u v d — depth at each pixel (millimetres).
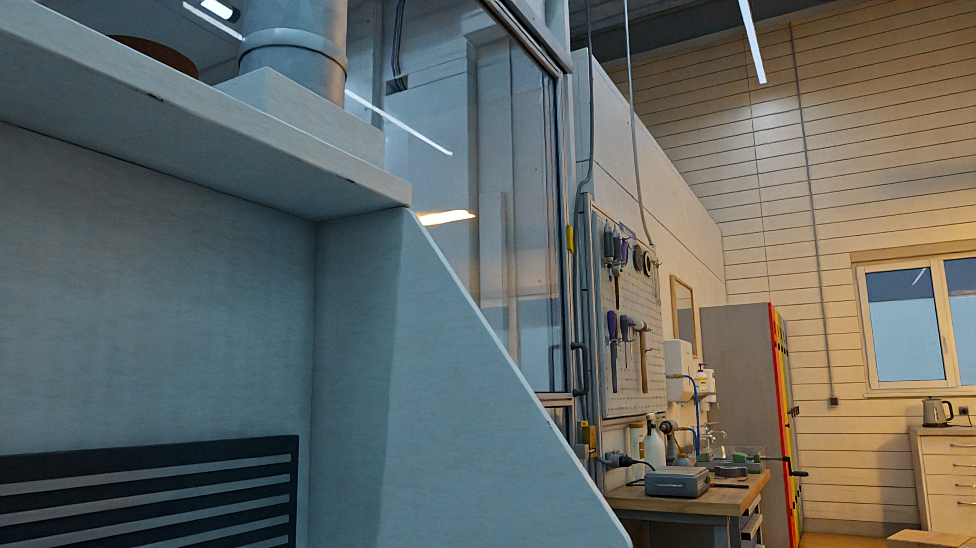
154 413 763
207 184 855
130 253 757
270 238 955
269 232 954
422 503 869
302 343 991
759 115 6219
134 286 758
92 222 721
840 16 5992
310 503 964
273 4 874
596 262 2418
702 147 6444
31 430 643
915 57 5633
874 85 5762
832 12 6032
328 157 820
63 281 686
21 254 652
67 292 689
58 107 623
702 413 4471
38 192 672
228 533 809
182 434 793
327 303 1009
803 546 4965
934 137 5470
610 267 2431
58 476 643
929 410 4923
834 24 6007
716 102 6444
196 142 716
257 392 904
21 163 660
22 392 639
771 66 6234
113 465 694
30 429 642
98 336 714
